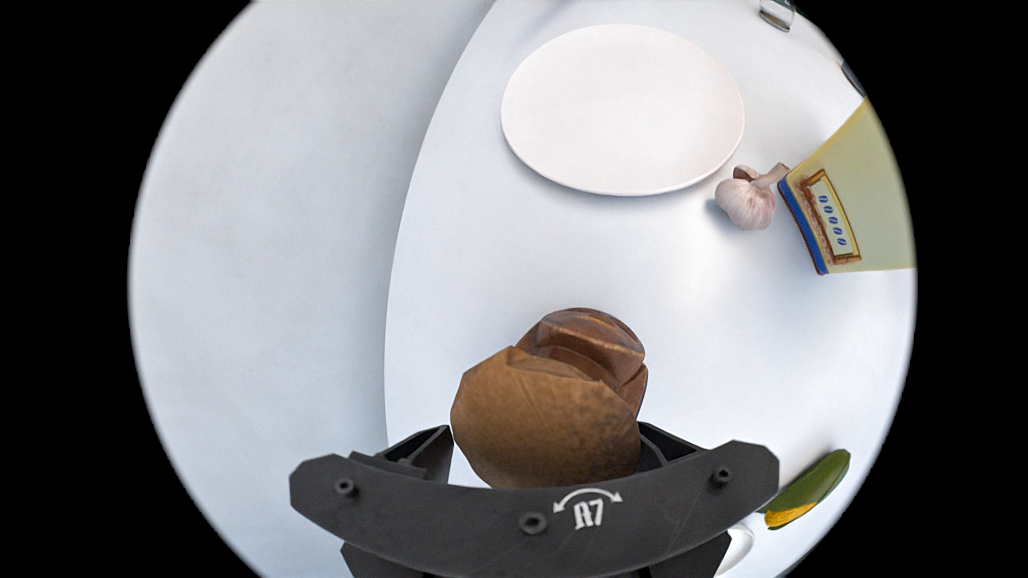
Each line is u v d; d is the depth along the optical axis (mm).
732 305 148
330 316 314
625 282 192
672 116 153
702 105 137
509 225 242
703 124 140
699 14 104
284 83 114
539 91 211
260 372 195
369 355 405
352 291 345
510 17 244
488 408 90
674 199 170
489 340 254
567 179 193
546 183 223
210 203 92
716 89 123
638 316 187
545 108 210
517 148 214
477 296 261
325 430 312
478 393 92
